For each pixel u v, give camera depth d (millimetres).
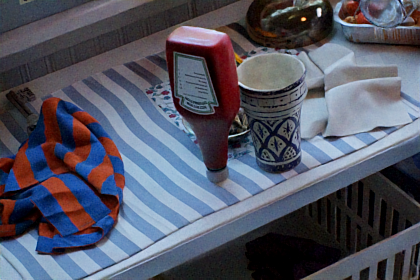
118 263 1355
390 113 1538
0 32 1598
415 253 1878
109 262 1357
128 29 1782
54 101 1557
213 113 1380
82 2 1643
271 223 2022
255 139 1445
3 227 1414
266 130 1420
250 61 1440
